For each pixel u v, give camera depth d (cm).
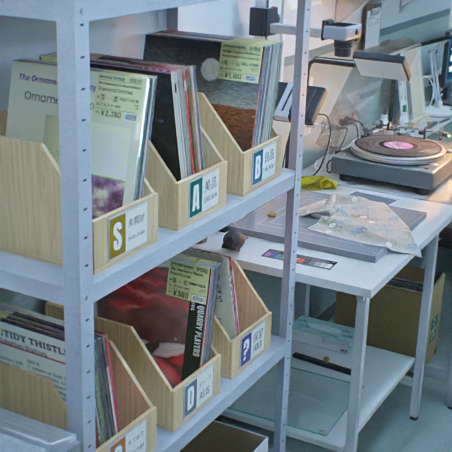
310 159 346.4
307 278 245.1
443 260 465.0
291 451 274.9
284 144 323.5
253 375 232.7
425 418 322.9
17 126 187.1
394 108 421.4
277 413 258.8
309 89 239.0
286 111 237.1
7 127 188.3
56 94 182.2
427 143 332.1
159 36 224.7
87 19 148.0
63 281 161.3
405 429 315.8
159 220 191.5
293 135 233.2
